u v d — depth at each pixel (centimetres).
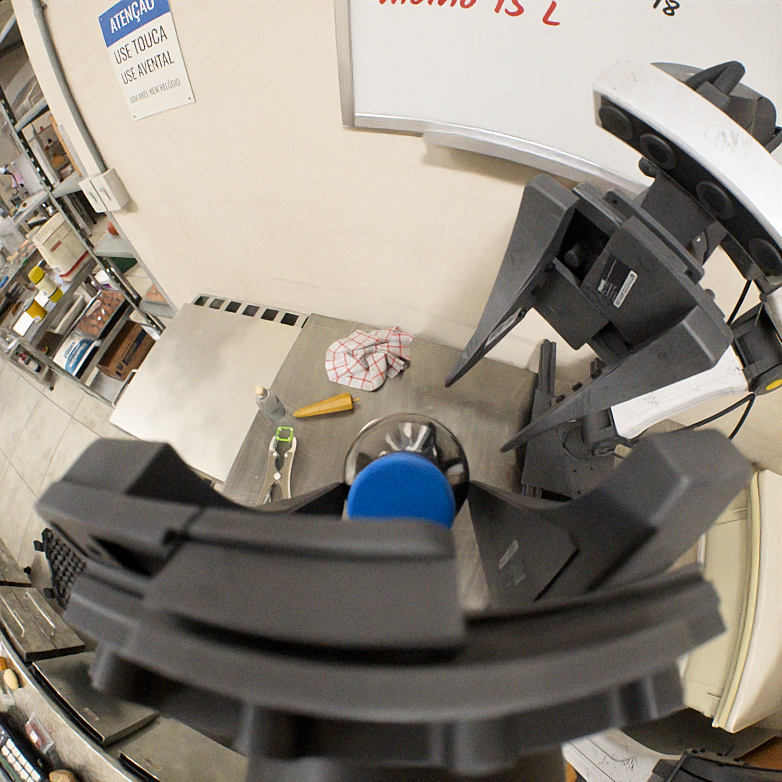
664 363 9.2
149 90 31.4
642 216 8.4
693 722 39.4
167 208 61.2
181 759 50.6
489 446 57.6
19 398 161.8
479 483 12.9
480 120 32.1
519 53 22.1
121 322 127.7
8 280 106.0
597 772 11.2
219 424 70.2
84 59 20.0
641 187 30.4
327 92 33.4
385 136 38.8
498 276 13.7
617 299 11.4
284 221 59.5
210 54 26.9
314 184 49.8
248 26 23.1
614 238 9.3
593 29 15.5
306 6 20.7
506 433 58.7
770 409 50.3
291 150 43.9
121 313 130.9
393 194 48.2
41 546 79.7
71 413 157.8
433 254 57.7
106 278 191.2
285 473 53.1
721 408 60.4
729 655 35.7
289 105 36.0
